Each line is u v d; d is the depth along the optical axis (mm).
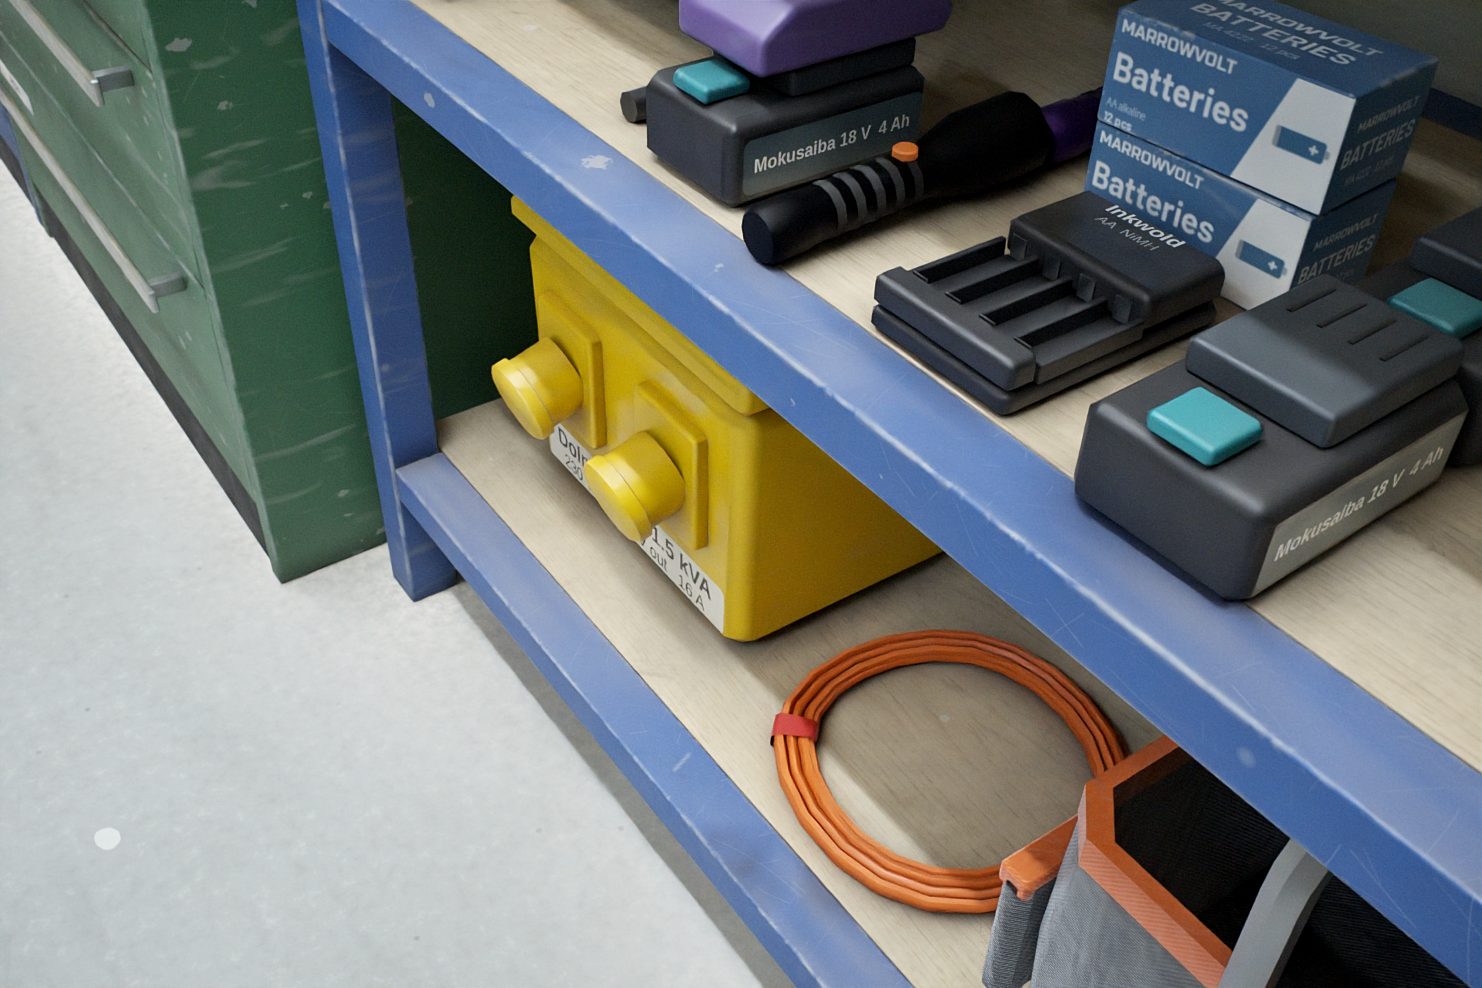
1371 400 448
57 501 1248
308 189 997
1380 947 760
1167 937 558
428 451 1083
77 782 1012
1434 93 772
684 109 643
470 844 980
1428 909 386
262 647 1119
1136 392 469
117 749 1036
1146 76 587
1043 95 756
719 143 628
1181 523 451
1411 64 545
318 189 1002
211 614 1146
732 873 801
